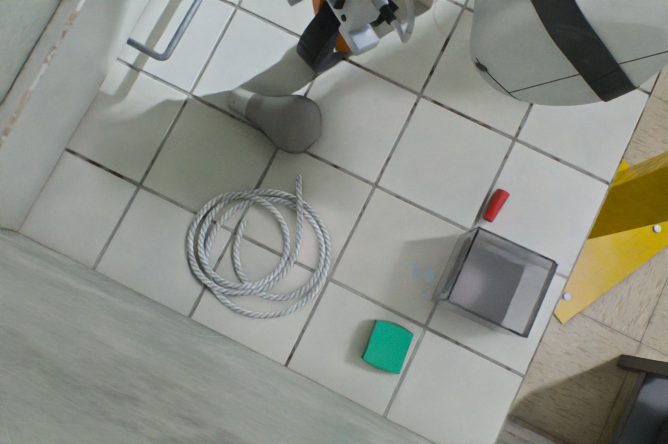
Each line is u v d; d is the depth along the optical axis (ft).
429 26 2.139
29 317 1.049
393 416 1.971
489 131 2.093
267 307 2.012
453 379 1.987
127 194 2.056
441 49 2.132
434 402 1.978
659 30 0.896
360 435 1.470
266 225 2.046
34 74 1.731
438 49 2.128
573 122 2.099
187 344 1.527
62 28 1.749
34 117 1.802
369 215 2.053
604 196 2.071
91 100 2.069
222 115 2.093
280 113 1.905
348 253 2.036
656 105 5.174
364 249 2.038
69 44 1.796
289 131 1.900
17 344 0.872
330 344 1.999
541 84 1.081
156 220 2.045
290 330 2.003
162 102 2.097
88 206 2.049
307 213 2.034
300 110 1.898
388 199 2.060
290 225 2.047
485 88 2.113
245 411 1.142
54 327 1.065
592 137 2.093
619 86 1.026
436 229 2.049
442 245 2.042
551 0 0.902
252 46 2.124
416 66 2.120
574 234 2.051
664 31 0.896
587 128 2.097
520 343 2.005
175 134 2.083
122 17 2.007
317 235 2.025
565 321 4.900
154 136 2.082
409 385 1.984
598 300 4.964
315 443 1.166
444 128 2.094
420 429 1.967
